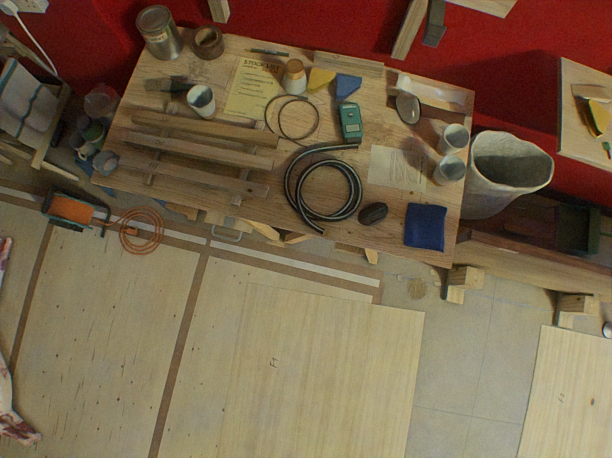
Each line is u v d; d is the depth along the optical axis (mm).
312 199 967
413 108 959
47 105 1318
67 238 1695
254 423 1559
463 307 1671
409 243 935
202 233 1711
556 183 1598
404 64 1102
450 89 1036
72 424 1537
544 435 1560
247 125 1002
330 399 1584
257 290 1666
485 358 1629
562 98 796
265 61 1038
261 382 1593
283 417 1567
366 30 996
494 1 570
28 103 1218
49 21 964
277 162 984
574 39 795
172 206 976
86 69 1246
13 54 1117
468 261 1473
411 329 1646
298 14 994
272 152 989
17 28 1022
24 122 1226
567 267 1142
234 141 970
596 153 772
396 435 1559
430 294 1680
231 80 1028
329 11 955
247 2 986
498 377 1614
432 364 1622
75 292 1649
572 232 1743
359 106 1019
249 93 1018
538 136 1274
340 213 944
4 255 1637
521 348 1639
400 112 1004
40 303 1635
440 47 983
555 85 983
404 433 1561
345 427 1563
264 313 1648
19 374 1570
